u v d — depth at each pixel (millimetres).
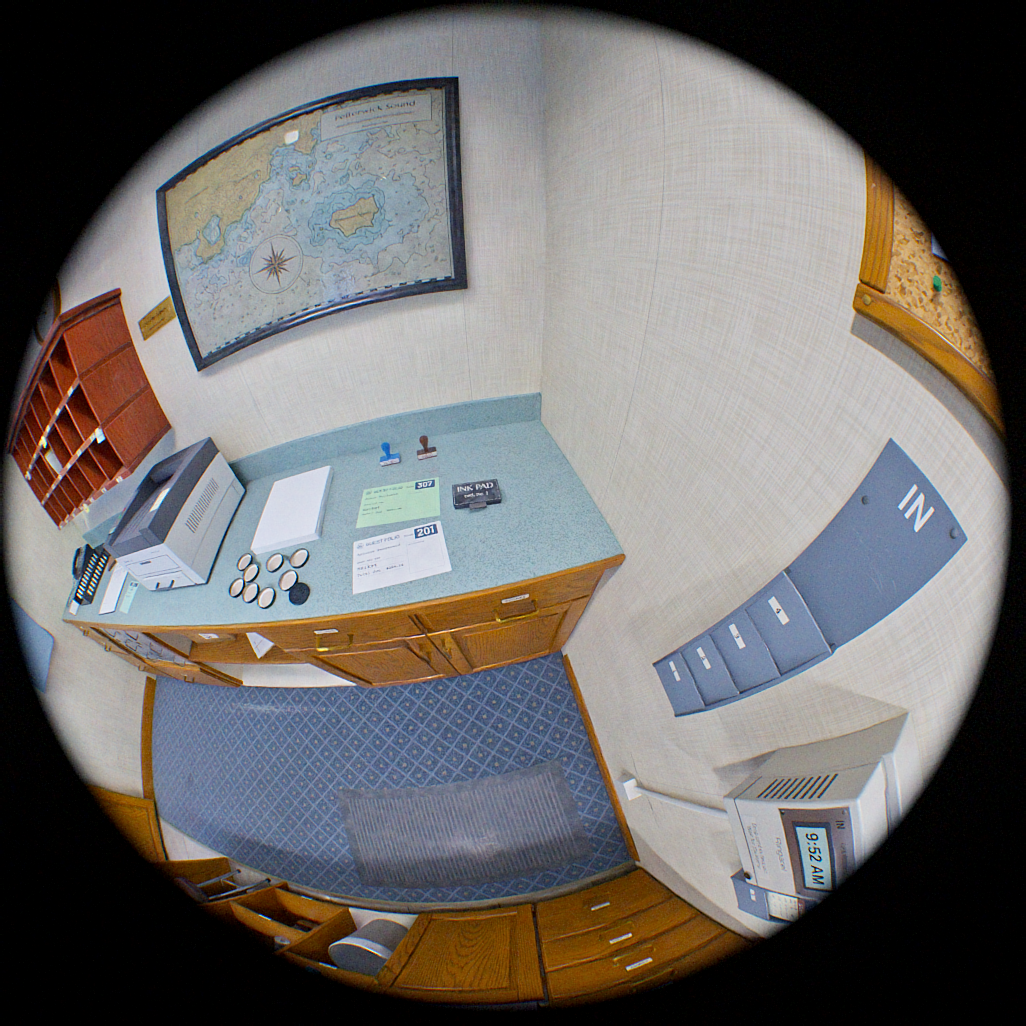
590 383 583
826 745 105
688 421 341
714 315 238
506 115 260
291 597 499
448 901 402
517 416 931
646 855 440
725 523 308
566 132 260
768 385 204
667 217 222
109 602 355
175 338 380
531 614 632
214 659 677
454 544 612
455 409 857
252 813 500
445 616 613
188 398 520
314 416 751
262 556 579
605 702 795
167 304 294
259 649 735
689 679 326
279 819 538
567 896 380
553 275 587
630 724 624
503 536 625
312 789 716
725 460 292
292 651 615
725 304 217
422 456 812
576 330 573
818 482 170
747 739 239
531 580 549
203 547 511
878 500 104
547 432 909
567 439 780
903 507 79
